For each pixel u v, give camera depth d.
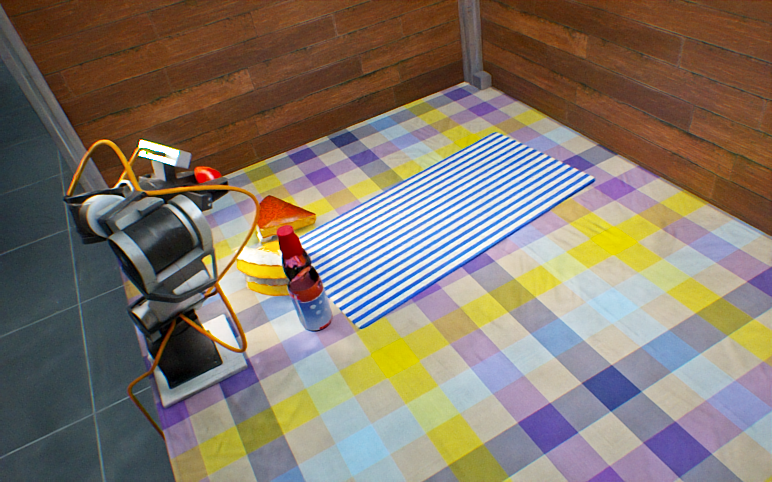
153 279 0.638
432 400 0.859
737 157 1.008
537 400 0.835
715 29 0.941
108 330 2.205
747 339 0.864
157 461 1.743
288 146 1.474
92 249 2.622
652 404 0.805
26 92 1.096
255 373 0.945
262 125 1.408
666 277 0.978
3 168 3.357
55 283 2.471
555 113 1.400
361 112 1.525
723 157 1.033
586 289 0.983
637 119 1.175
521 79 1.462
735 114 0.975
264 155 1.454
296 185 1.353
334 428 0.846
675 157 1.130
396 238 1.149
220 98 1.323
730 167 1.029
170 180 0.915
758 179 0.990
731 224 1.053
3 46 1.041
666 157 1.151
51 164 3.311
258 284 1.071
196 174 0.981
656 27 1.039
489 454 0.783
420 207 1.215
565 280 1.005
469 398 0.853
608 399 0.820
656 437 0.768
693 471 0.728
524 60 1.418
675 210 1.103
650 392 0.820
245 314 1.052
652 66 1.084
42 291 2.441
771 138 0.937
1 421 1.943
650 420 0.788
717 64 0.965
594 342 0.898
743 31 0.901
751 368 0.826
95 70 1.168
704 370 0.834
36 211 2.941
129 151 1.287
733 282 0.950
